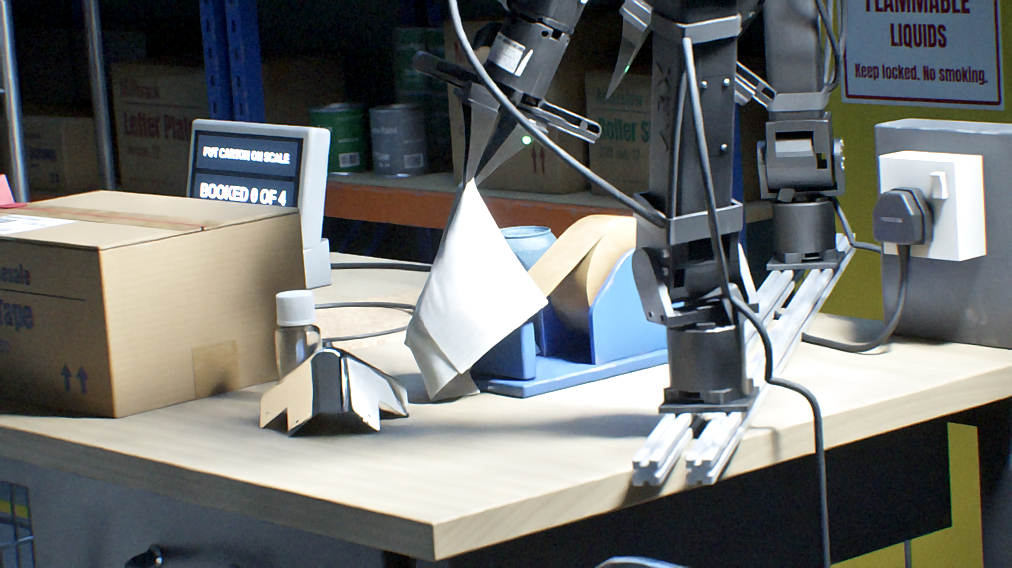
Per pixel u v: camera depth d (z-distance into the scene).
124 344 2.506
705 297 2.287
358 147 5.238
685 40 2.205
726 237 2.288
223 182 3.182
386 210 5.024
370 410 2.397
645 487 2.216
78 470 2.434
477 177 2.486
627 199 2.238
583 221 2.581
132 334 2.511
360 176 5.199
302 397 2.401
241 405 2.527
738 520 2.377
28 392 2.596
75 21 6.386
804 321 2.682
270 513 2.232
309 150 3.073
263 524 2.278
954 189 2.504
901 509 2.504
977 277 2.547
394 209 5.007
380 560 2.169
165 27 6.042
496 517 2.122
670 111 2.244
